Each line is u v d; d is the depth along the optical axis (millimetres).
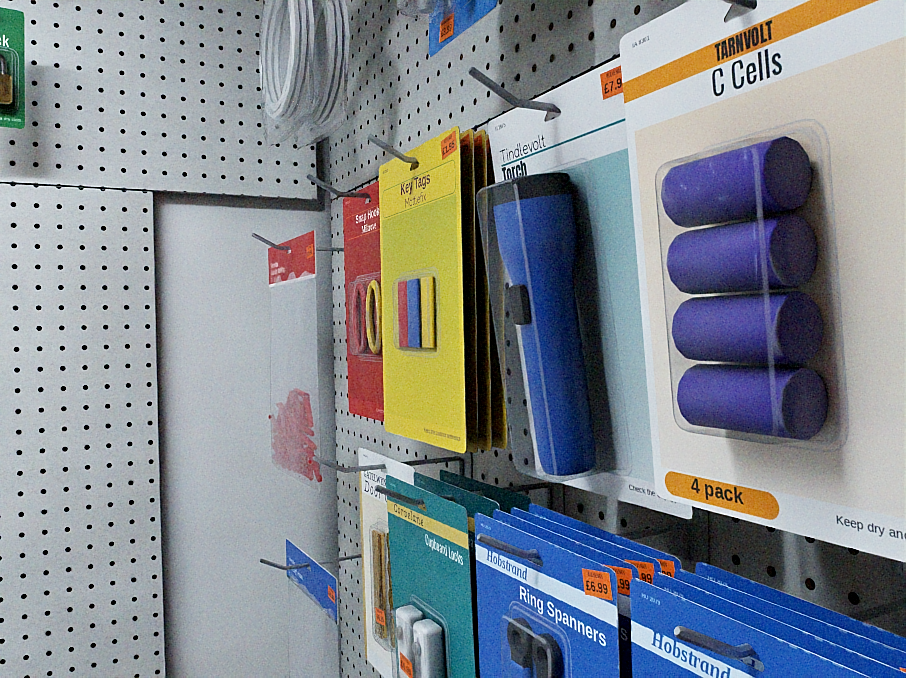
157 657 982
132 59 972
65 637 933
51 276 929
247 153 1038
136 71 974
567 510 592
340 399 1071
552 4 594
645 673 346
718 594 341
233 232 1049
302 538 1091
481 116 698
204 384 1030
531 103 420
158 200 1005
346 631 1071
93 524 949
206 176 1014
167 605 1007
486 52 687
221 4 1023
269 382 1071
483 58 692
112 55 961
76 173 942
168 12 992
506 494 547
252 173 1041
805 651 268
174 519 1012
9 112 854
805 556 400
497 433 519
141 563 974
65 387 936
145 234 979
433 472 805
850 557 377
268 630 1068
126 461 967
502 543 412
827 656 276
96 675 949
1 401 904
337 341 1077
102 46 956
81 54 945
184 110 1001
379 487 541
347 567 1060
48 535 926
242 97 1035
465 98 725
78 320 943
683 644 324
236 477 1049
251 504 1058
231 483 1046
